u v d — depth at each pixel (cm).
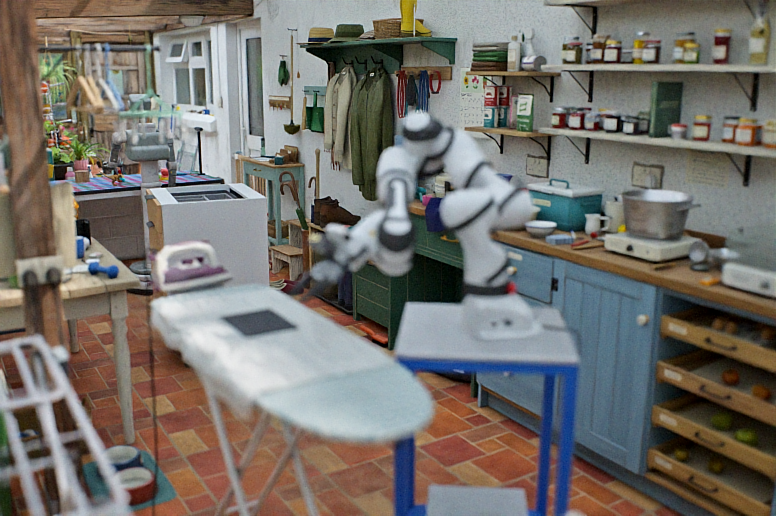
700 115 289.3
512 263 332.2
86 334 470.0
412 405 157.9
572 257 300.0
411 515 239.5
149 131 537.7
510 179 394.1
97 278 313.4
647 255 281.7
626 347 283.0
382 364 179.5
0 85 239.9
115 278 313.5
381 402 159.4
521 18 386.1
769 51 275.8
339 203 578.9
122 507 125.3
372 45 468.0
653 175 326.1
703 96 302.3
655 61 301.0
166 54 942.2
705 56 299.1
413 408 156.5
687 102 309.1
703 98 302.5
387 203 197.5
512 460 317.7
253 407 369.0
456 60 436.0
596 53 326.3
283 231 640.1
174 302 228.4
